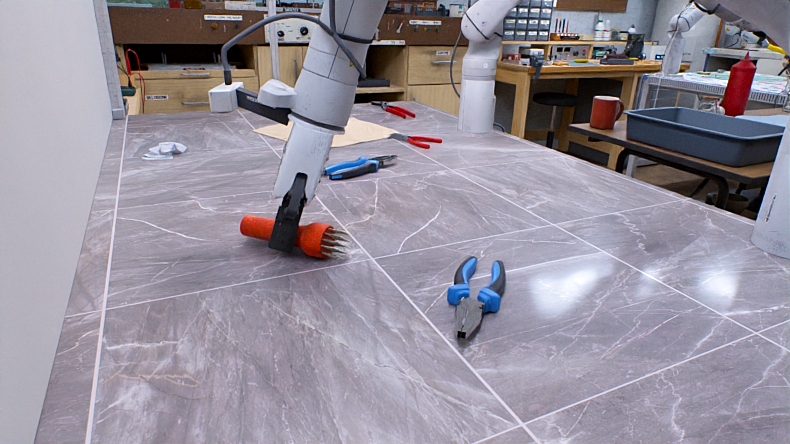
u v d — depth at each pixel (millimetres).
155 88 2364
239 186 912
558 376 456
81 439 374
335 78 585
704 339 516
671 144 1366
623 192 948
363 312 543
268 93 570
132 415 397
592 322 539
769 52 3339
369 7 557
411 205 849
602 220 813
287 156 595
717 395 439
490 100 1367
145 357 463
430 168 1055
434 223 780
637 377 458
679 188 3438
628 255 695
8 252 373
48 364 436
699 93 2790
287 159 595
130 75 1886
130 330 501
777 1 627
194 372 446
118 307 538
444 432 391
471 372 458
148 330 502
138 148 1131
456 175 1015
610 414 414
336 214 802
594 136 1576
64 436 376
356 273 624
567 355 485
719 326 539
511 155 1174
